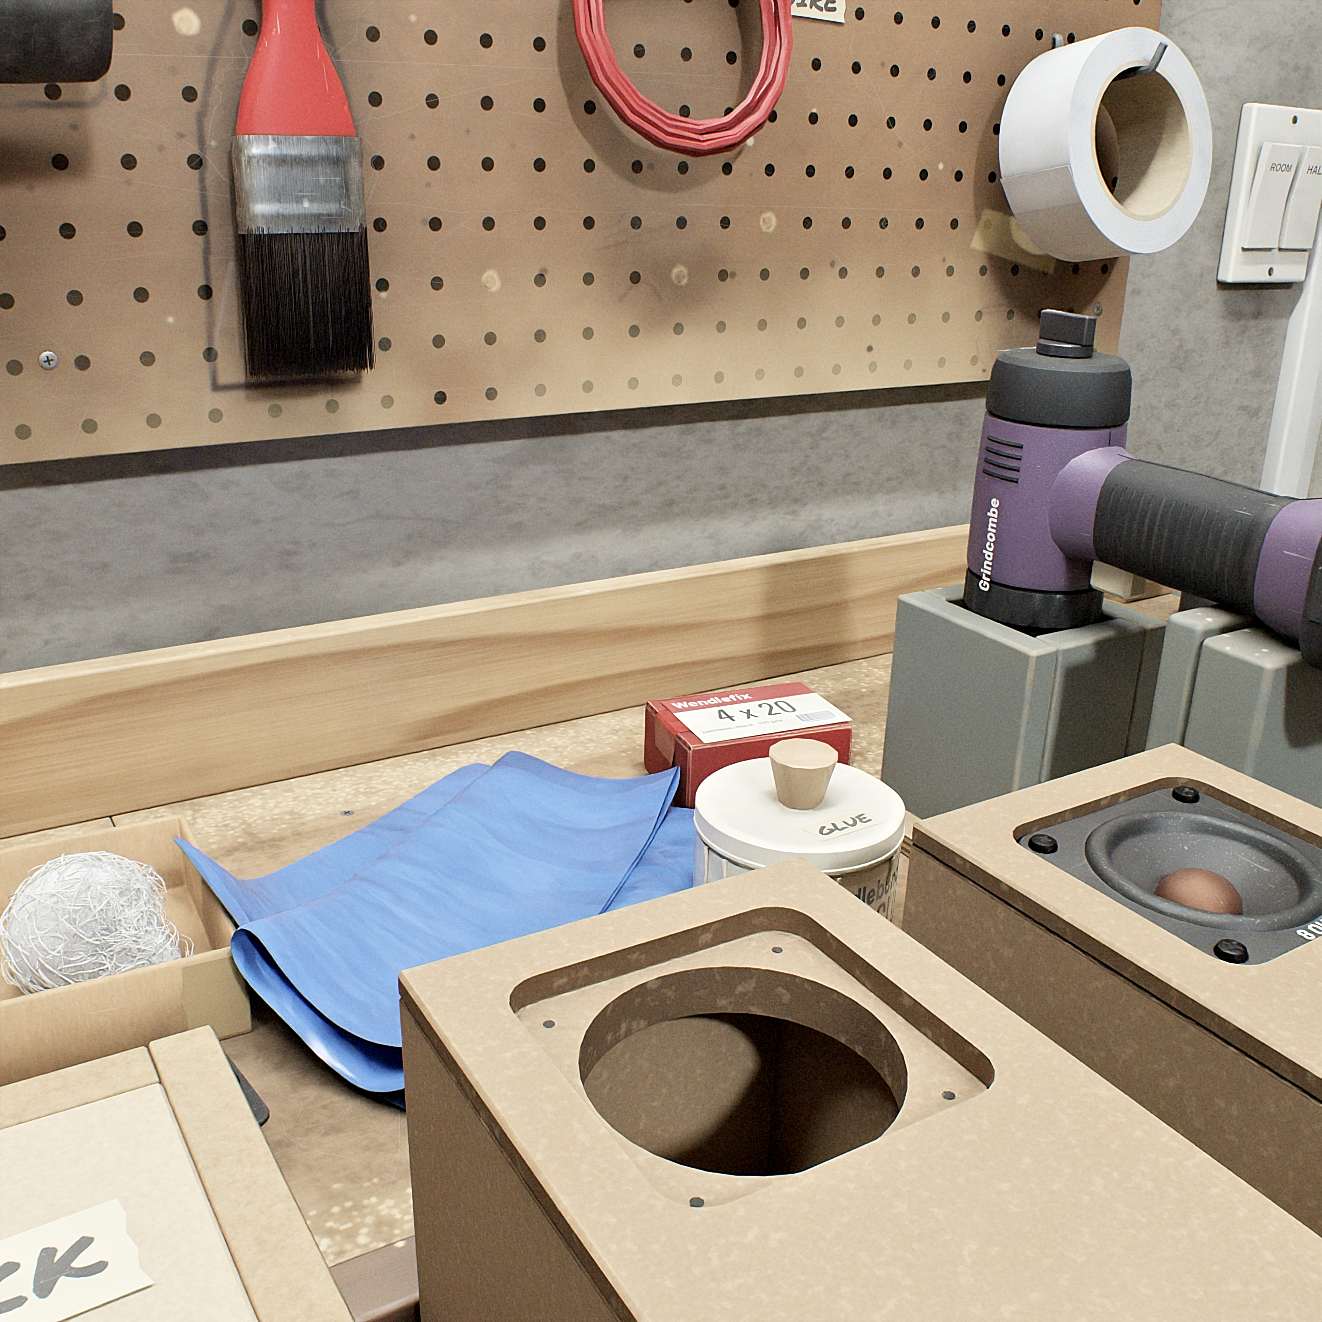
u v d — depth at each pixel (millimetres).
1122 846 325
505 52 561
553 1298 212
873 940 275
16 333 499
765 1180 217
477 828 542
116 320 516
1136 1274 191
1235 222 862
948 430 801
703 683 726
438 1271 273
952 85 688
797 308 683
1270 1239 197
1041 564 513
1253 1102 249
